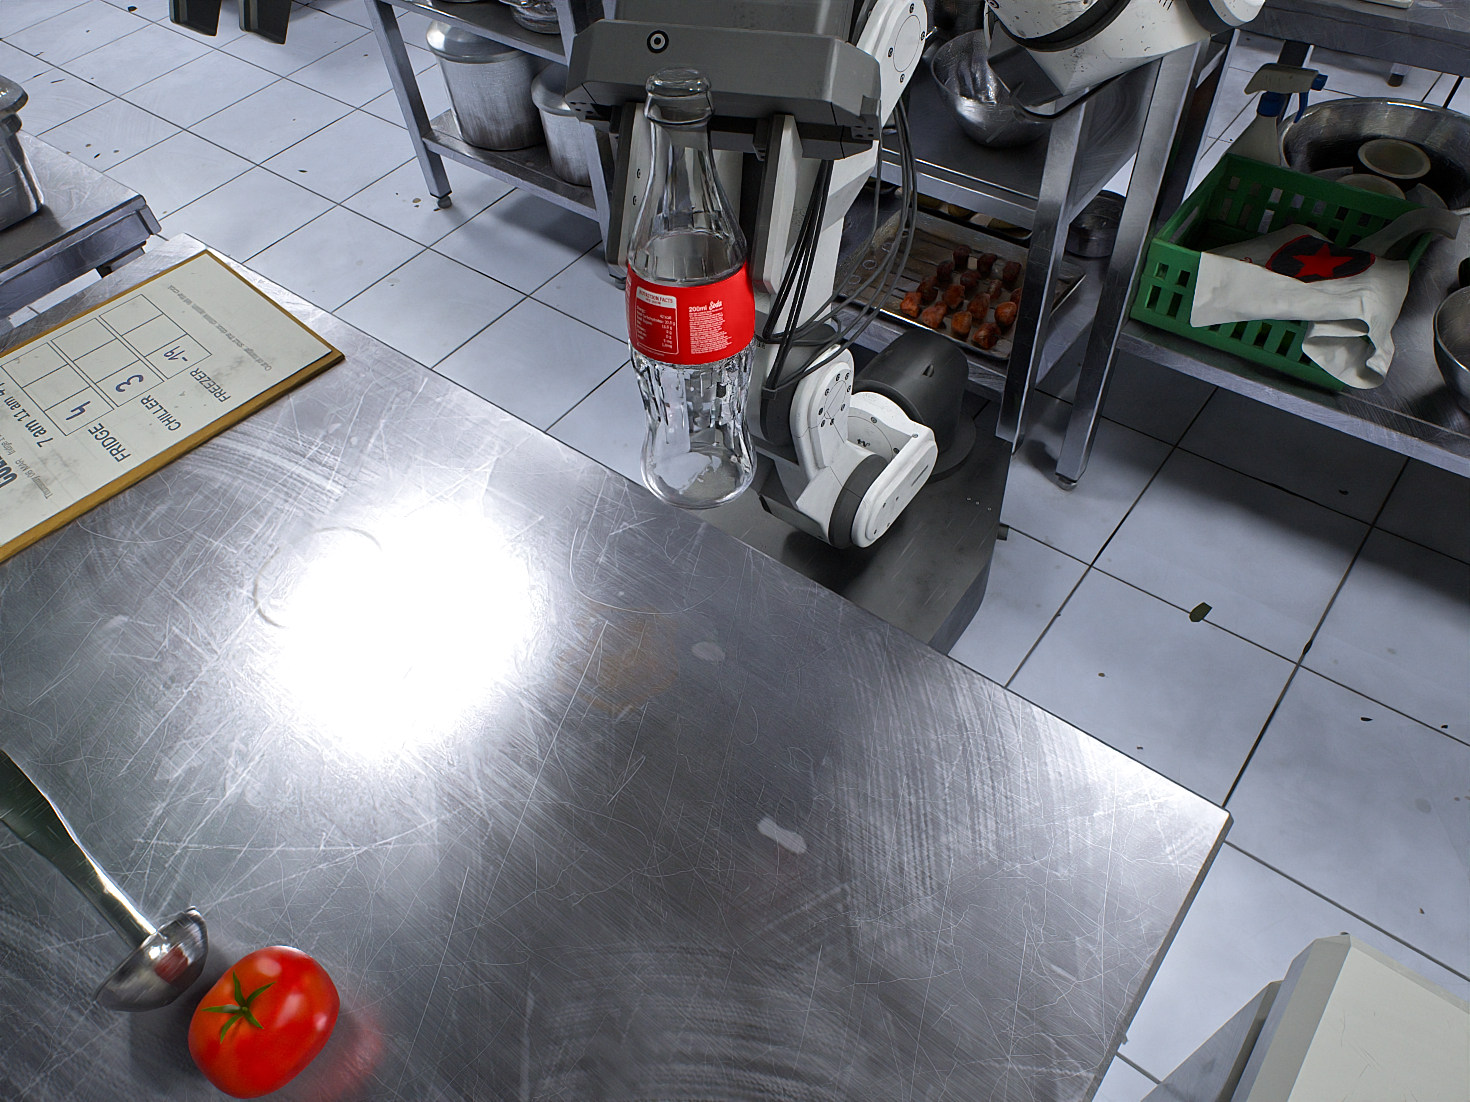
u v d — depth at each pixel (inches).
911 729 23.39
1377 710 59.46
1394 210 57.14
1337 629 62.98
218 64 120.99
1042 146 62.74
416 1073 19.63
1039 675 62.41
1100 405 65.17
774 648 25.02
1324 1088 18.44
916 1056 19.18
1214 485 70.74
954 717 23.50
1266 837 55.30
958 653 63.78
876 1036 19.44
